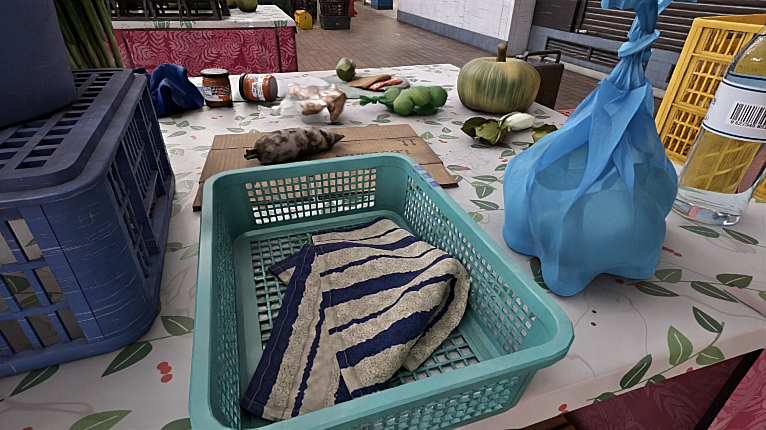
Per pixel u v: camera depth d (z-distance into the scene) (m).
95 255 0.344
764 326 0.439
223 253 0.437
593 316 0.439
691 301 0.462
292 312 0.425
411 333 0.373
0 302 0.444
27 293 0.455
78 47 0.649
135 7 2.783
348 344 0.381
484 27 6.714
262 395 0.343
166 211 0.573
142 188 0.500
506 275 0.367
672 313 0.446
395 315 0.386
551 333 0.313
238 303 0.436
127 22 2.331
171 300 0.448
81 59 0.650
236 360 0.363
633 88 0.444
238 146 0.798
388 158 0.571
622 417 1.008
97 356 0.385
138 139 0.533
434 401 0.262
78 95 0.491
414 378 0.366
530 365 0.277
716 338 0.421
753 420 0.597
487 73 0.970
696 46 1.122
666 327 0.428
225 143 0.809
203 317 0.306
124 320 0.384
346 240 0.510
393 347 0.361
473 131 0.872
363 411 0.244
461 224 0.433
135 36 2.371
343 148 0.798
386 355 0.357
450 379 0.264
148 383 0.362
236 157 0.752
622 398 0.996
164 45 2.436
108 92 0.497
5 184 0.305
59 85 0.432
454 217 0.446
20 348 0.393
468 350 0.397
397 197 0.587
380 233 0.540
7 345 0.361
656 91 4.474
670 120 1.216
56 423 0.332
